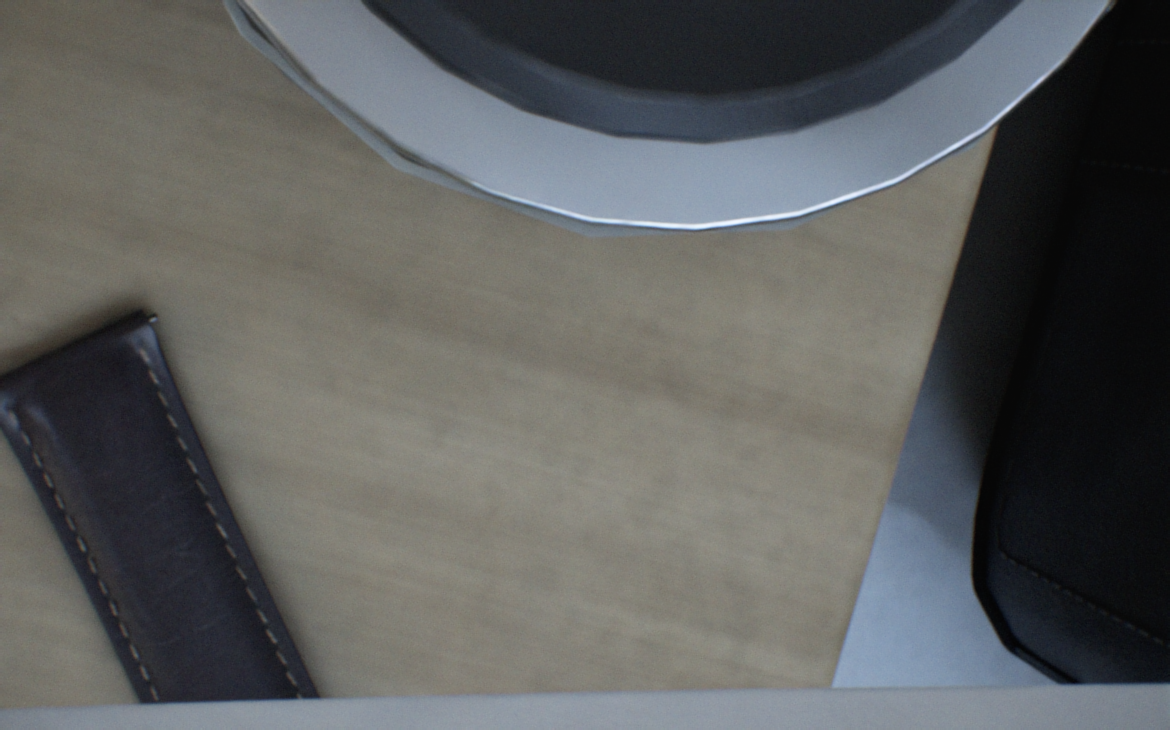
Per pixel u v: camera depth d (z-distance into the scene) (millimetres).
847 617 368
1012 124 611
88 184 348
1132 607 499
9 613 352
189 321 352
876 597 617
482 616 360
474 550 359
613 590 362
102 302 350
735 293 361
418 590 359
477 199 355
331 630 358
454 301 356
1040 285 577
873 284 363
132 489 349
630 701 124
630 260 359
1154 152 534
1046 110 612
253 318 353
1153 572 492
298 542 356
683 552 363
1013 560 559
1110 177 552
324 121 352
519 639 361
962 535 619
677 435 362
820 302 362
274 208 352
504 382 358
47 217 348
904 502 616
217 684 352
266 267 352
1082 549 525
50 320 349
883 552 617
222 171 350
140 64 348
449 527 359
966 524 619
